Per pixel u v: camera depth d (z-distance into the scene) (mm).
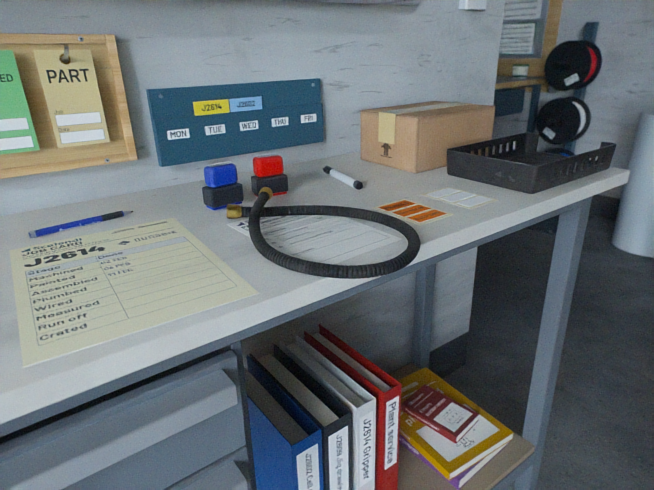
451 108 1002
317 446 812
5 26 693
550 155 1016
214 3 854
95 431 428
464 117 974
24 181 761
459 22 1233
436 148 951
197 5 838
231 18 880
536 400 1131
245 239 635
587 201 940
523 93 3213
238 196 772
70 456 403
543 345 1077
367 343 1396
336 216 711
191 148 887
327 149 1099
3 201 752
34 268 564
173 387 477
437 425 1140
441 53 1227
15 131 705
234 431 543
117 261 577
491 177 840
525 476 1219
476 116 996
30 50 703
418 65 1192
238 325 470
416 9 1135
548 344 1066
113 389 454
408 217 697
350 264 554
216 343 509
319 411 862
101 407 445
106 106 782
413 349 1453
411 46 1160
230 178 755
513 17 3338
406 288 1430
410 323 1494
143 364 421
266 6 913
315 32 992
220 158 947
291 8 944
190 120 871
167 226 687
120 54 789
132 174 855
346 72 1068
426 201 770
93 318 455
